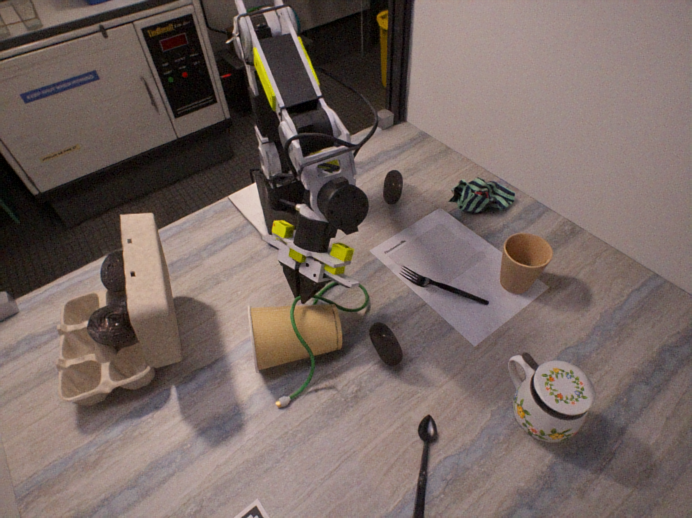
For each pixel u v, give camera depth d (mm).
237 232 997
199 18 1941
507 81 918
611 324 796
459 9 925
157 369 786
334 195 574
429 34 1024
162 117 2115
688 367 736
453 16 946
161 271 660
